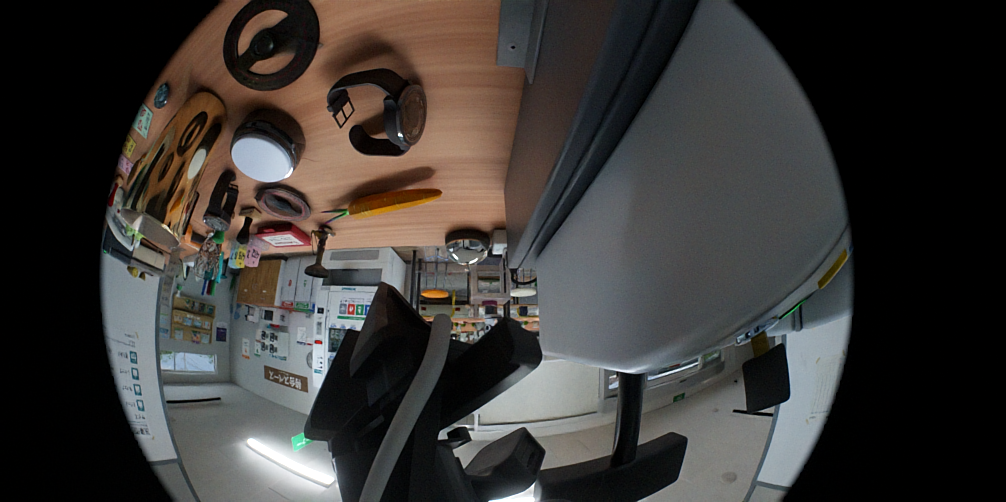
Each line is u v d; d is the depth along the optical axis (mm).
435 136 193
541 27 70
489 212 339
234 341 2906
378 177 247
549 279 171
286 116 126
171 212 54
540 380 3012
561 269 146
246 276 2768
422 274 4120
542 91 97
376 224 365
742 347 2925
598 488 108
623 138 67
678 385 2801
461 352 80
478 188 280
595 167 92
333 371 121
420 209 327
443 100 152
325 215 319
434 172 247
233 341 2904
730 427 1182
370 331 72
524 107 141
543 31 73
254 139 110
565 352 134
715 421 1526
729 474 537
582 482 111
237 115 97
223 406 1637
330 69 101
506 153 217
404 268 3219
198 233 273
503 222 369
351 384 125
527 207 155
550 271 169
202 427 864
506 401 2939
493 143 204
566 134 78
